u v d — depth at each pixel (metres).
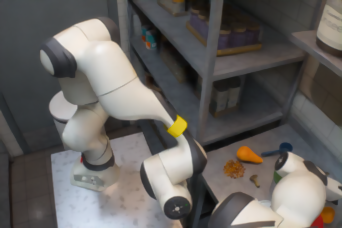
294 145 1.218
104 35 0.641
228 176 1.093
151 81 2.014
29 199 1.926
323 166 1.120
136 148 1.248
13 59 1.679
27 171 2.124
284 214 0.414
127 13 1.768
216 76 0.944
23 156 2.241
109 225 0.961
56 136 2.276
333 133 1.071
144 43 1.845
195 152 0.668
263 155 1.160
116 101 0.587
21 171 2.119
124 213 1.002
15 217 1.798
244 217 0.406
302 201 0.408
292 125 1.299
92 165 1.002
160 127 1.772
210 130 1.235
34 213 1.840
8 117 1.946
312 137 1.179
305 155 1.171
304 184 0.423
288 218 0.408
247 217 0.405
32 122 2.078
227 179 1.082
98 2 1.684
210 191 1.060
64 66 0.583
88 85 0.772
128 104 0.595
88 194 1.058
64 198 1.038
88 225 0.956
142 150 1.240
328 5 0.710
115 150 1.237
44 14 1.582
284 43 1.148
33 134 2.157
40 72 1.834
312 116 1.176
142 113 0.615
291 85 1.212
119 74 0.576
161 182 0.655
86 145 0.826
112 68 0.569
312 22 0.983
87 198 1.044
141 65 2.167
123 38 1.943
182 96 1.415
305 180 0.434
